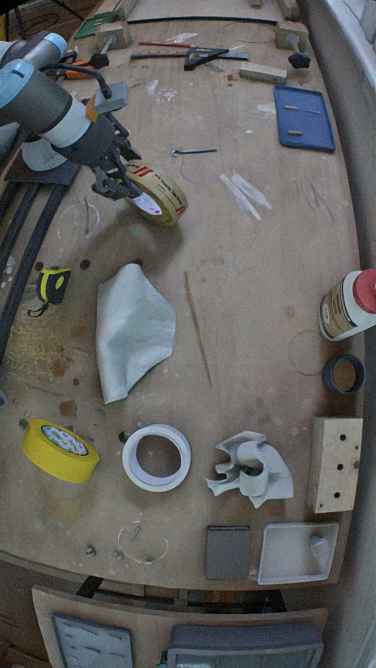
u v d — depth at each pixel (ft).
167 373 1.850
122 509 1.759
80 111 1.038
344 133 2.106
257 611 4.050
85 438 1.816
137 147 2.049
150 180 1.549
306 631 1.487
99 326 1.684
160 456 1.794
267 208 1.958
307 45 2.212
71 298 1.921
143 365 1.804
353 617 1.410
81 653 1.585
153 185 1.555
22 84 0.752
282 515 1.730
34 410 1.843
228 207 1.965
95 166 1.311
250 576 1.682
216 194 1.979
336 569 1.663
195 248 1.935
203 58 2.104
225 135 2.043
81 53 2.273
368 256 1.941
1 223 2.014
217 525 1.734
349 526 1.701
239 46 2.206
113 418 1.827
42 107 0.889
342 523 1.706
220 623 1.635
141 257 1.938
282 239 1.929
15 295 1.864
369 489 1.706
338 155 2.007
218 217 1.958
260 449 1.675
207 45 2.217
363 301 1.288
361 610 1.355
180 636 1.493
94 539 1.735
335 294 1.546
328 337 1.799
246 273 1.908
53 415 1.837
